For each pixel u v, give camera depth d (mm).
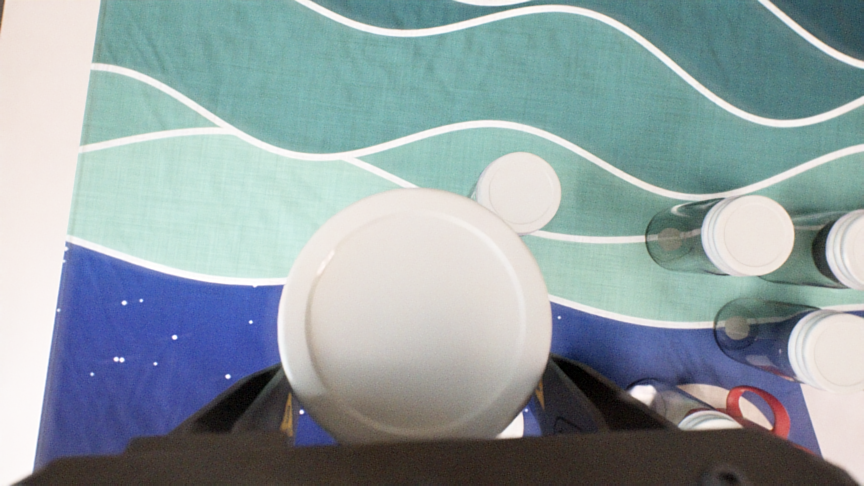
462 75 499
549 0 503
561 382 106
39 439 479
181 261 487
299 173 492
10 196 485
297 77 495
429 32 499
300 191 492
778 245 371
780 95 507
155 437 62
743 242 370
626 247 499
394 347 107
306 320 107
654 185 501
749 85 507
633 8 506
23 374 481
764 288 502
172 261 487
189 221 488
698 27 507
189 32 493
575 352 495
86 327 483
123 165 488
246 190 490
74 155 488
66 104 489
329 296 109
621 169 501
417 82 498
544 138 500
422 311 109
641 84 504
